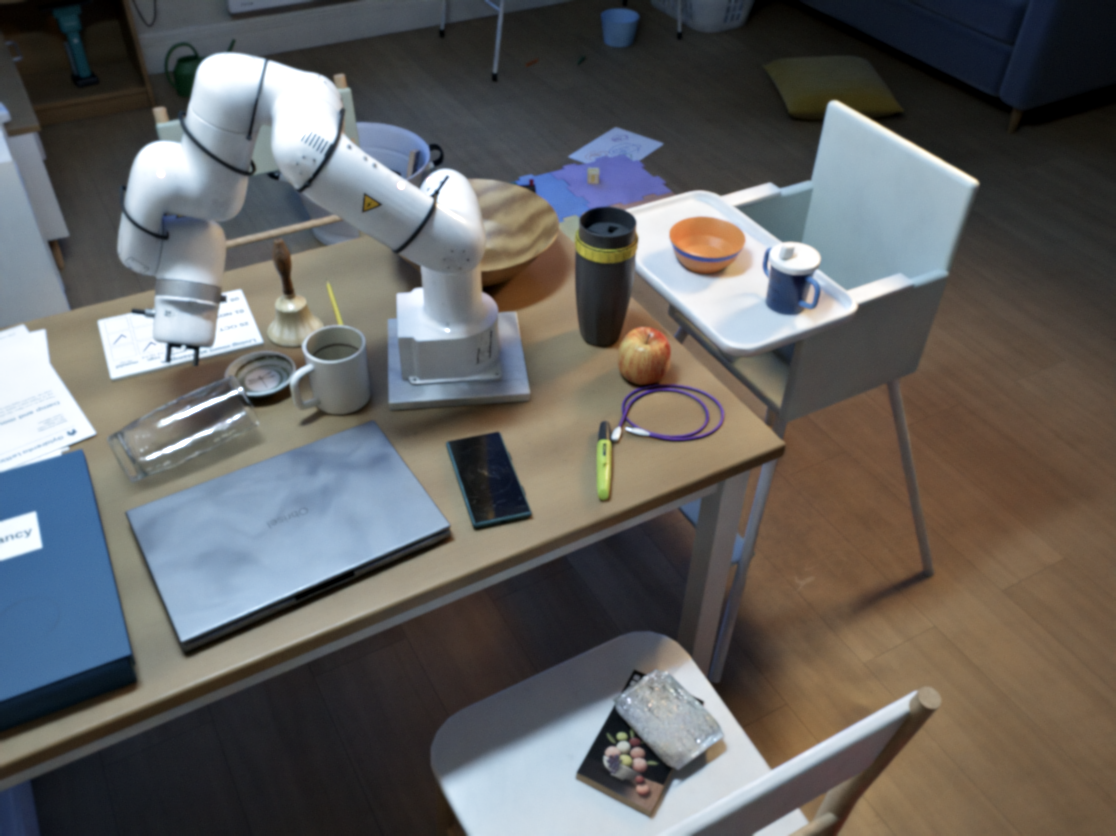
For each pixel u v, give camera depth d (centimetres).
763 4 465.4
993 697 190.7
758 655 196.5
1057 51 342.7
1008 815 173.4
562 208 322.0
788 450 240.6
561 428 134.7
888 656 197.1
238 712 185.0
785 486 231.5
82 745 101.1
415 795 173.6
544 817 124.1
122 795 172.8
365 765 177.6
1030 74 347.5
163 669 105.4
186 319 124.0
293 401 131.5
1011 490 232.1
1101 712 189.0
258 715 184.6
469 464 127.7
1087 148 361.7
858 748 94.1
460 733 132.4
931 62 384.3
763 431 135.1
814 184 185.6
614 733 131.1
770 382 172.9
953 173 157.4
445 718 184.8
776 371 175.2
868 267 179.9
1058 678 194.3
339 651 195.2
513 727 133.2
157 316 123.8
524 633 199.2
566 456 130.7
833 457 239.1
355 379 132.7
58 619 104.4
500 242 166.6
